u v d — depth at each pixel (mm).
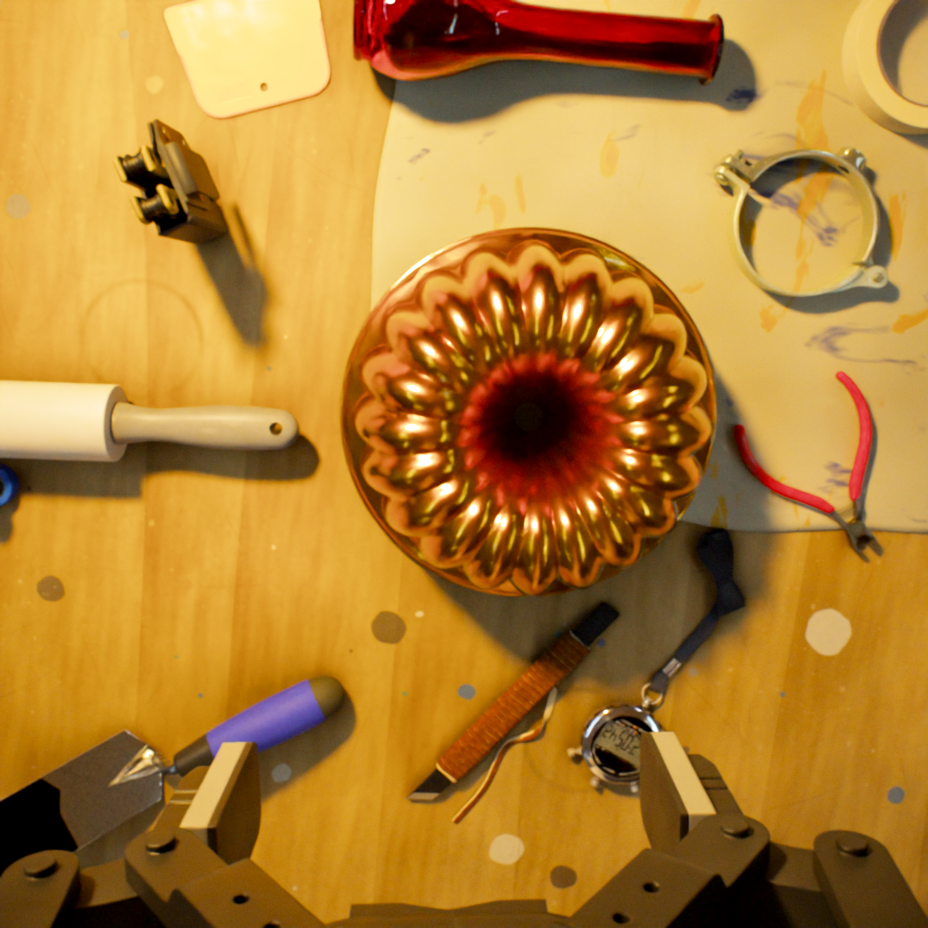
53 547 677
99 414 613
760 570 689
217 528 677
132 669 692
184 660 691
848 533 680
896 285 659
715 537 678
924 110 617
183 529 677
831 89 638
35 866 158
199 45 625
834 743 710
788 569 689
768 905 162
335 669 695
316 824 713
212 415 630
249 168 640
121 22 624
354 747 704
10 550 677
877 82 614
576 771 710
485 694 700
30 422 612
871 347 665
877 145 644
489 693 700
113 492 672
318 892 721
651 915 137
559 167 643
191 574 682
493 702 701
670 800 183
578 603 690
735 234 633
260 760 704
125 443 637
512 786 711
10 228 643
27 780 703
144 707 696
